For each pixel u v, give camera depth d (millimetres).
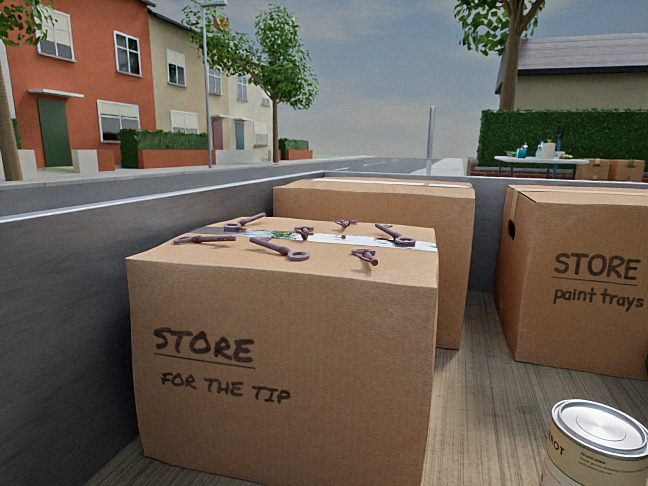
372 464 424
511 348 782
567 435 419
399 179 1072
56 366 418
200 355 443
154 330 452
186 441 476
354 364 402
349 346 399
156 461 499
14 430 382
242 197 750
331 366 409
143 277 443
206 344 438
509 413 604
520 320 731
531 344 736
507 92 7335
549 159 3735
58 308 414
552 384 682
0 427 369
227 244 499
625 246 659
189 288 429
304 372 418
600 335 699
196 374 450
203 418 462
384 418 408
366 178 1084
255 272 408
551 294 706
